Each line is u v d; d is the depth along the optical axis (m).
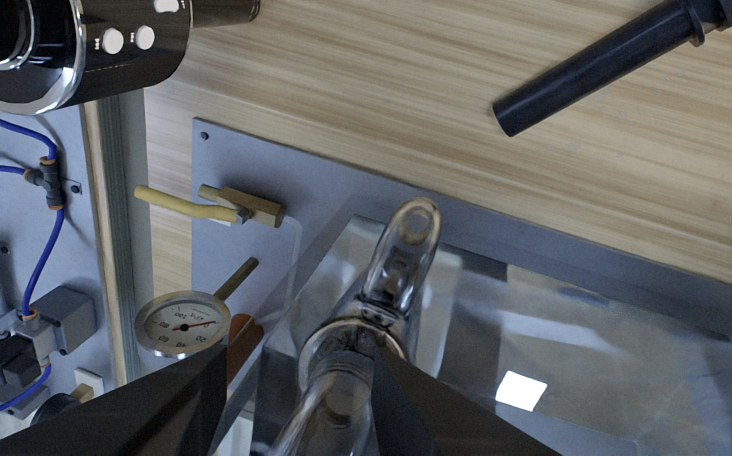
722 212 0.290
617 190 0.301
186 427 0.056
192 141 0.367
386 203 0.345
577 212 0.315
